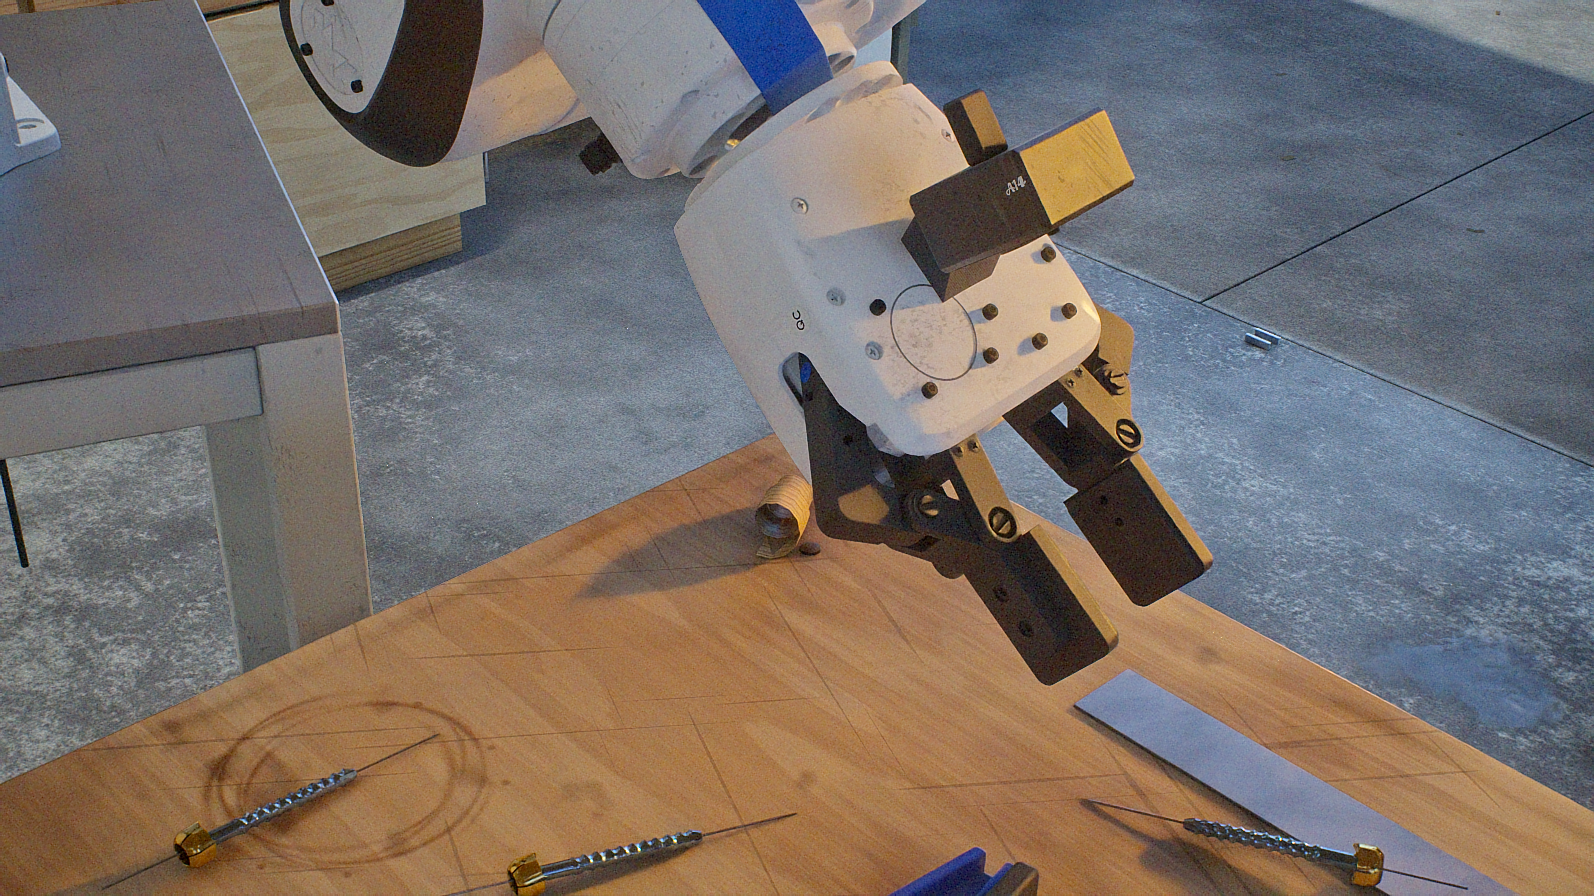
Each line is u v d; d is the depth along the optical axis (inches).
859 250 20.55
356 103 23.82
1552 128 135.67
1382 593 85.13
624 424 96.52
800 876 20.95
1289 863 21.32
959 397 20.50
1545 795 22.39
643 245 115.11
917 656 24.46
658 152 21.90
